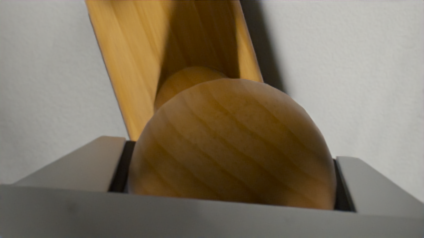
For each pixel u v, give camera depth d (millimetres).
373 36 195
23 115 181
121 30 165
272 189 114
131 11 165
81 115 183
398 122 199
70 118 183
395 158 200
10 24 177
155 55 167
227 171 114
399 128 199
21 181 119
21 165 182
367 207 123
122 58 166
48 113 182
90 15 165
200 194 113
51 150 183
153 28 166
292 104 124
